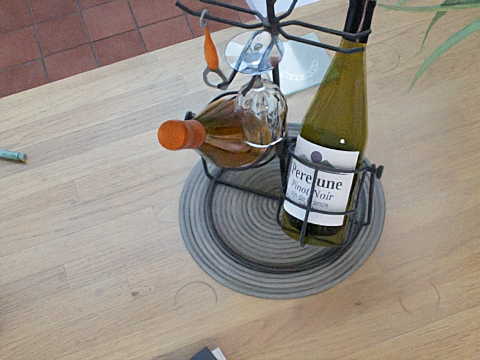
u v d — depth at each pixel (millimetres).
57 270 1038
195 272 1027
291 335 972
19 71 2469
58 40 2536
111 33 2542
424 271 1013
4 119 1185
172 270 1030
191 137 811
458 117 1148
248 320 986
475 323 970
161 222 1072
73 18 2589
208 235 1052
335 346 962
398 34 1244
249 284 1010
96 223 1075
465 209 1061
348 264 1019
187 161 1126
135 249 1050
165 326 987
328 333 972
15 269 1041
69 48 2514
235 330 979
